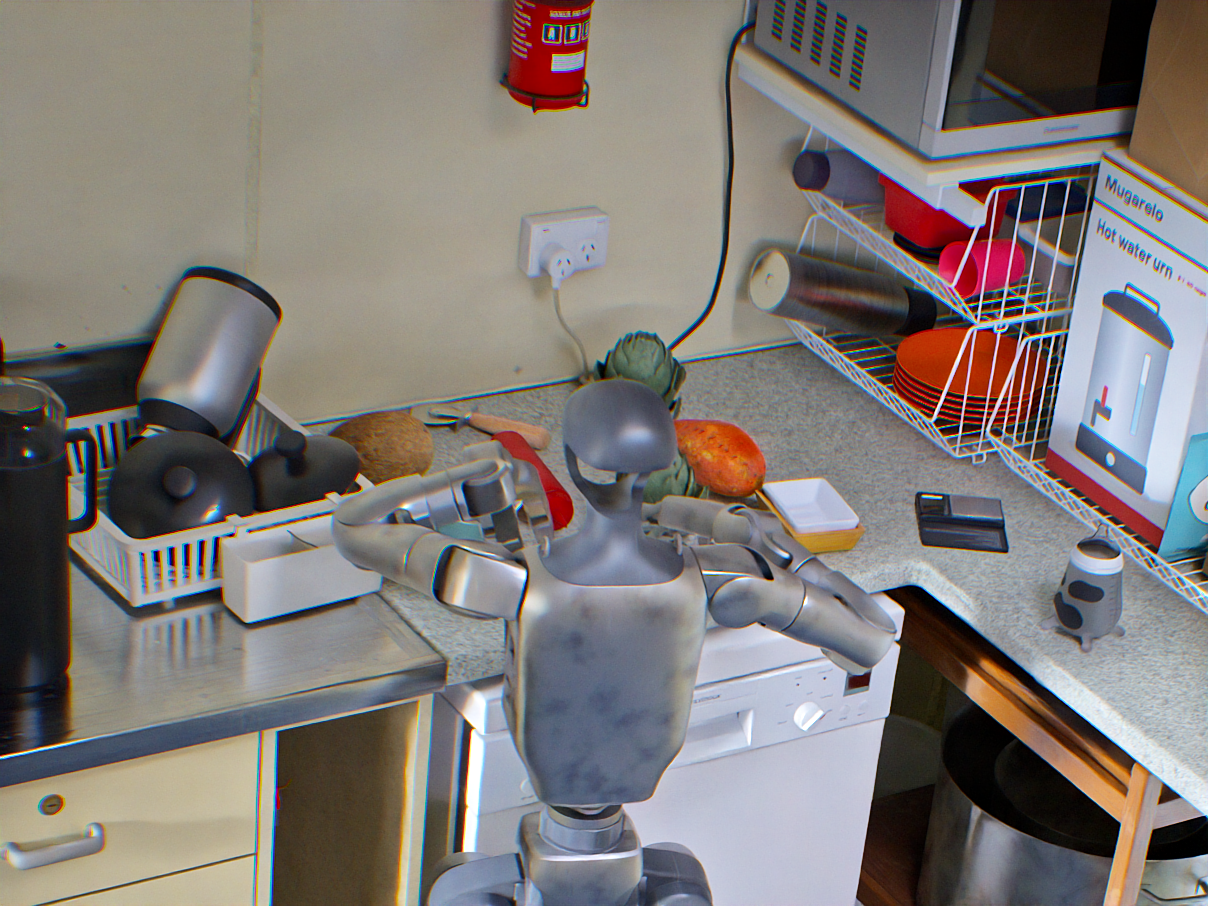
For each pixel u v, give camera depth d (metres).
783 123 4.266
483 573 3.380
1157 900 4.124
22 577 3.385
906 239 4.220
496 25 3.932
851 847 4.180
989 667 4.125
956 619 4.270
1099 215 4.005
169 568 3.709
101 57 3.657
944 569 3.977
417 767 3.725
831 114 3.982
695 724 3.935
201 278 3.808
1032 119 3.897
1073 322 4.096
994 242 4.173
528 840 3.603
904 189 4.177
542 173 4.088
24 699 3.467
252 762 3.581
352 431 3.893
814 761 4.052
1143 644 3.884
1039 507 4.152
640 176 4.179
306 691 3.547
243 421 3.900
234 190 3.848
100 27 3.637
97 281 3.808
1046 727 4.031
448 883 3.625
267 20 3.751
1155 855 4.233
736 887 4.095
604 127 4.105
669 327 4.341
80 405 3.872
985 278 4.138
